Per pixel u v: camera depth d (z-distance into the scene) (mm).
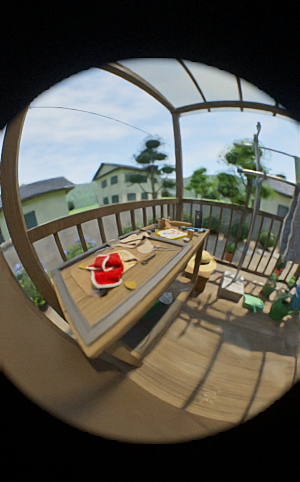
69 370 103
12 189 148
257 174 409
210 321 768
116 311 215
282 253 500
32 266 301
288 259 412
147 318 677
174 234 640
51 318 1062
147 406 133
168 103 519
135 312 226
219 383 294
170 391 316
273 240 2239
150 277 316
